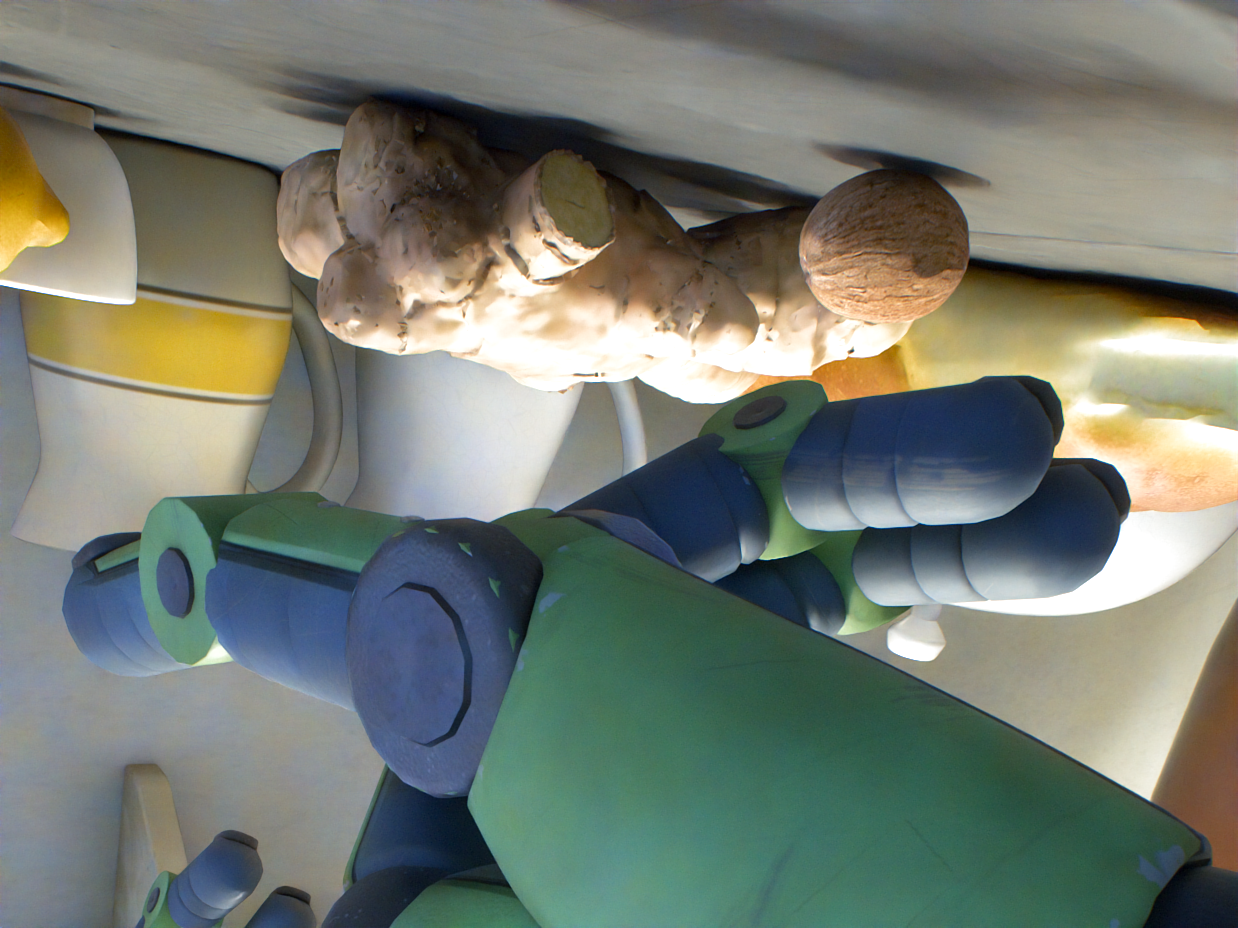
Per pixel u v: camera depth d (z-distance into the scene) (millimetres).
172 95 269
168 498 123
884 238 169
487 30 138
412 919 95
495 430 507
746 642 78
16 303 523
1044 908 62
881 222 169
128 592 135
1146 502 280
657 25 120
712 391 289
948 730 71
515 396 501
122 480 456
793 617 148
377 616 96
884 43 110
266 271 441
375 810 115
